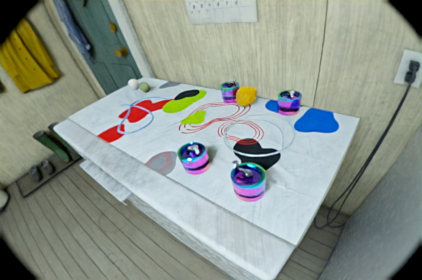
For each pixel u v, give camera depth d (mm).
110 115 762
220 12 681
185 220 381
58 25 1524
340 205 1064
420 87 479
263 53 711
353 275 445
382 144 676
